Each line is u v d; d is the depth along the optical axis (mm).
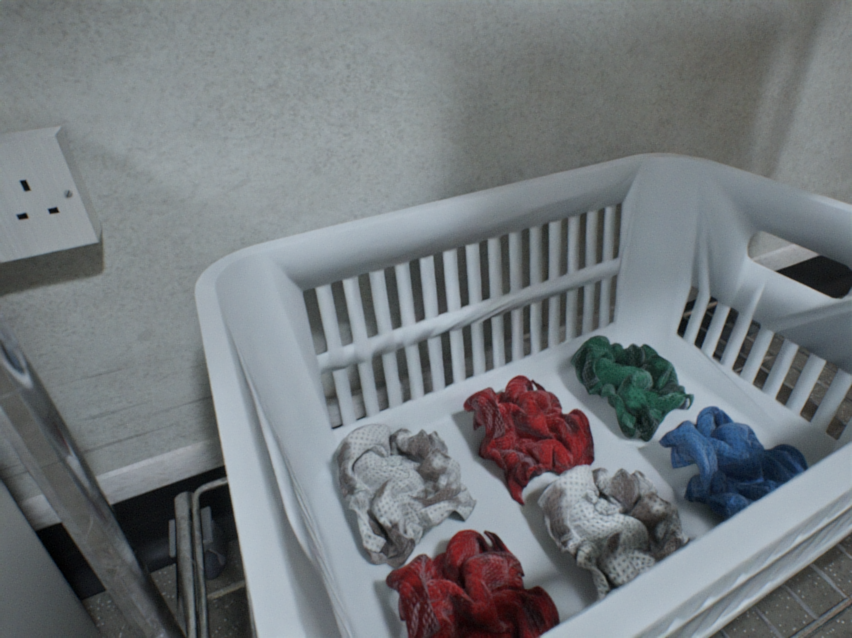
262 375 477
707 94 699
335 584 438
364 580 467
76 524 292
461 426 618
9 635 390
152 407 569
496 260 578
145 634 355
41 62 395
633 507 495
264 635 192
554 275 624
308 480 543
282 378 505
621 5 582
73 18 391
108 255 479
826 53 760
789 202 523
